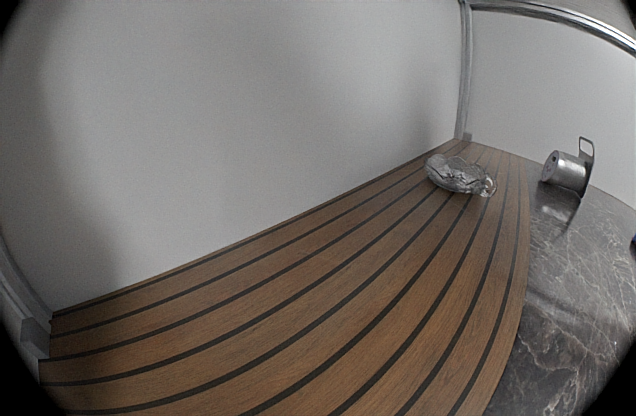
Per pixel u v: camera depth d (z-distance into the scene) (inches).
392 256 9.11
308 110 10.52
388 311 6.51
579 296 3.73
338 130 12.43
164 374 3.46
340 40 10.23
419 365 4.40
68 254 3.96
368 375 4.38
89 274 4.77
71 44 2.45
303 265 8.80
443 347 4.78
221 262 8.70
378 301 6.96
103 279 5.33
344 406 3.49
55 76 2.41
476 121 28.09
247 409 3.20
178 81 6.08
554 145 18.37
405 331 5.66
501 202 12.57
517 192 13.75
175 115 6.45
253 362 4.72
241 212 9.78
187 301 6.48
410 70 15.87
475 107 27.47
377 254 9.30
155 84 5.53
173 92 6.10
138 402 2.01
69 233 4.03
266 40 7.72
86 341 2.82
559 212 10.11
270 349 5.23
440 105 22.82
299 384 4.17
